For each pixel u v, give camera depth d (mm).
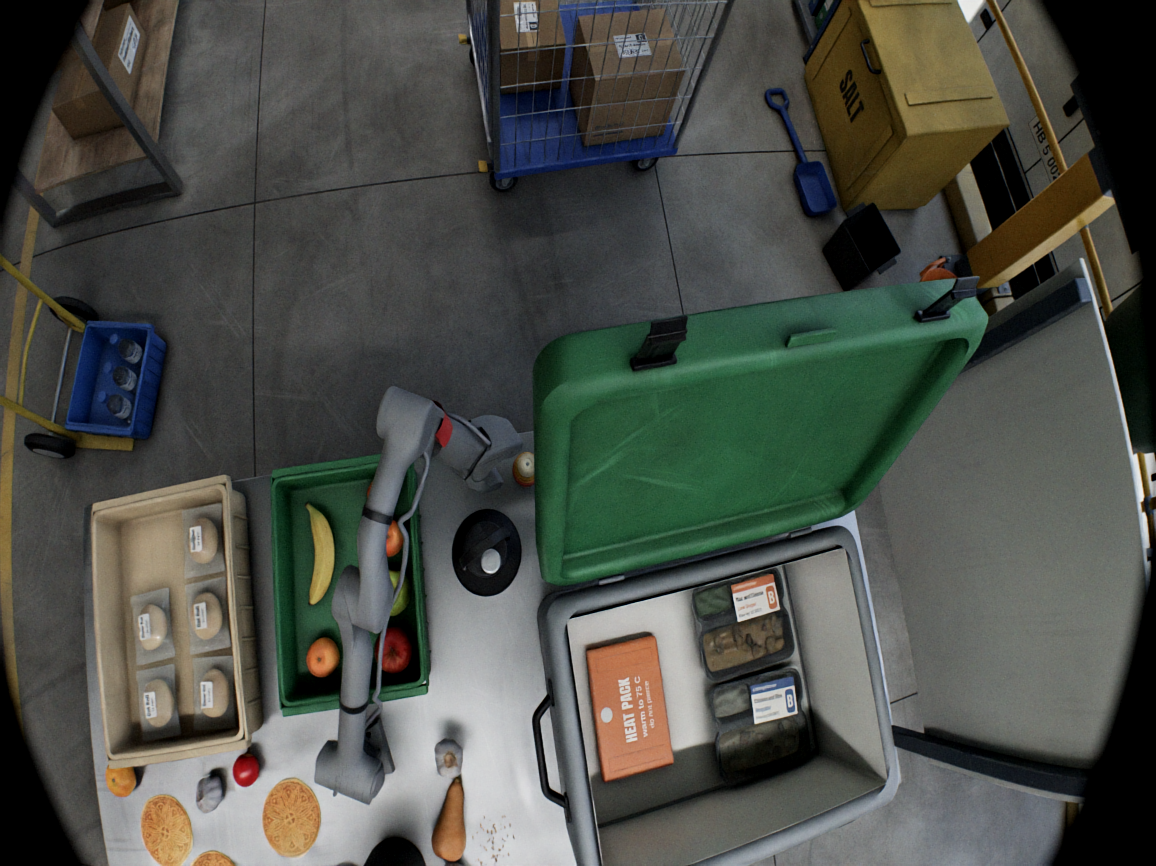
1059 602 721
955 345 642
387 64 2313
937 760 972
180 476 1868
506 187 2223
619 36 1877
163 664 978
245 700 921
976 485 877
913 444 1024
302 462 1936
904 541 1074
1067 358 680
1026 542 780
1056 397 706
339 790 877
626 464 692
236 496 1021
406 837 988
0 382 1827
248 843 947
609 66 1843
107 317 1943
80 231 1995
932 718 1018
